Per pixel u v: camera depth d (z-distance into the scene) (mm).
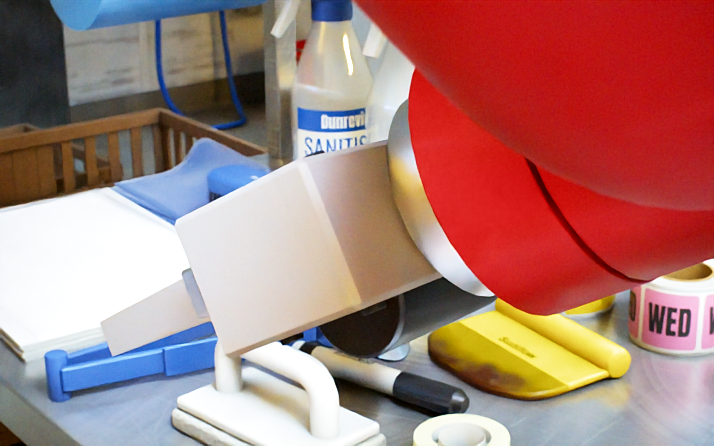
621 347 836
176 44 4849
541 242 281
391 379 811
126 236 1077
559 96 170
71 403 813
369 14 173
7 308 931
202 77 4961
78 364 812
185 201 1183
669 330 864
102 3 1114
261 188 294
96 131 2020
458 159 283
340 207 291
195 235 309
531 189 275
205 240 307
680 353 867
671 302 858
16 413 838
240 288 303
